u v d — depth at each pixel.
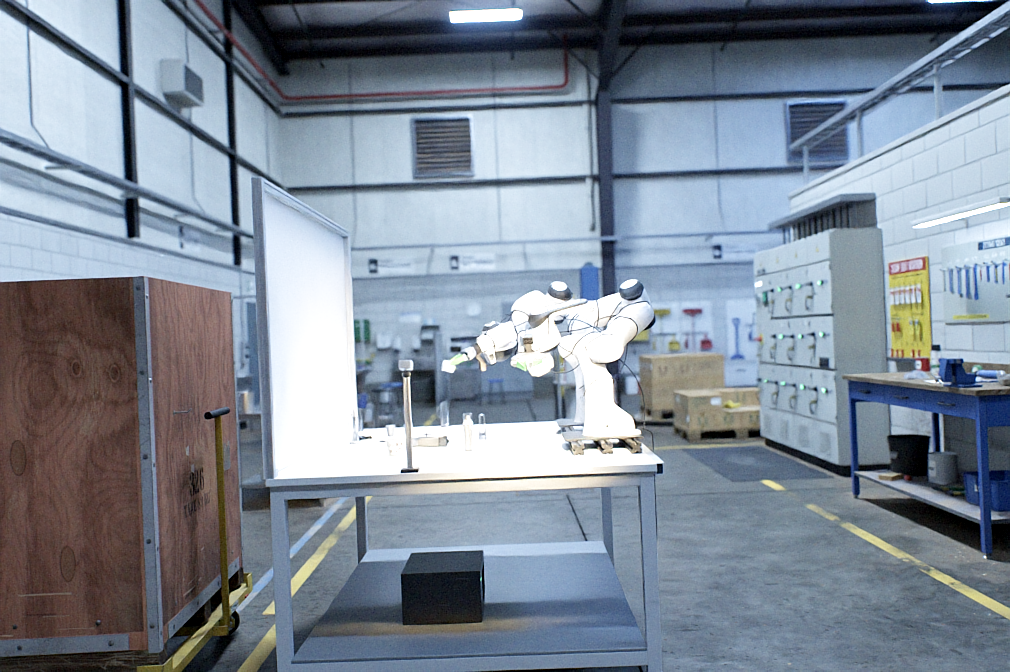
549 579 4.169
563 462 3.336
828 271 8.080
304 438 3.837
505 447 3.858
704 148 20.315
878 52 20.319
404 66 20.310
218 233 15.461
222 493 3.845
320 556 5.881
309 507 7.669
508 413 16.130
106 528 3.244
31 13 9.209
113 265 11.178
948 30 20.247
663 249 20.313
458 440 4.196
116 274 11.255
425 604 3.584
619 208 20.313
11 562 3.234
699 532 6.117
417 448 3.954
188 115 14.181
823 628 4.093
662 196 20.314
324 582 5.241
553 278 20.312
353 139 20.308
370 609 3.819
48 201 9.615
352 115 20.308
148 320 3.274
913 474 6.698
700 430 10.911
